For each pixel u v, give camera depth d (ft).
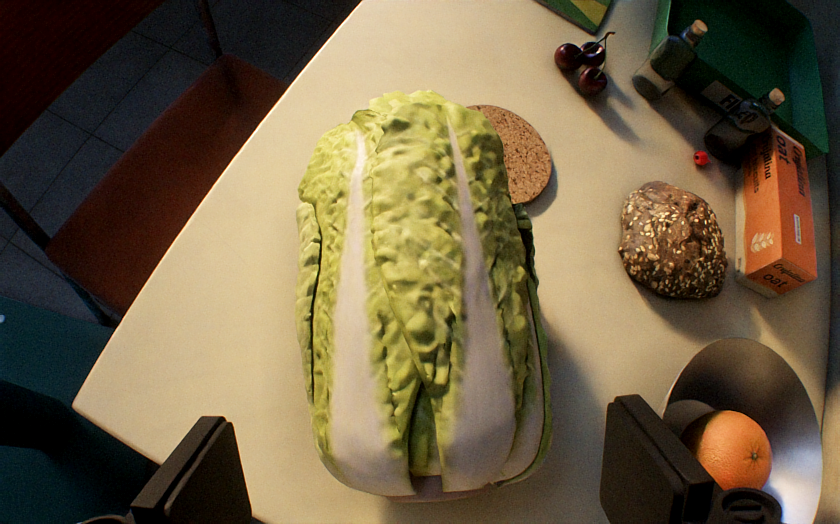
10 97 1.409
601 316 1.317
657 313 1.361
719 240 1.350
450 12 1.613
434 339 0.751
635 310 1.348
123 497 2.857
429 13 1.589
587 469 1.157
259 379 1.077
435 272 0.781
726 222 1.557
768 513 0.233
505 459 0.755
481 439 0.734
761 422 1.203
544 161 1.436
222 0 4.508
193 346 1.069
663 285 1.331
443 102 1.010
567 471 1.146
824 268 1.618
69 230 1.975
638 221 1.393
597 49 1.607
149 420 0.991
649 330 1.335
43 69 1.486
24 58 1.388
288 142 1.301
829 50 2.100
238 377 1.068
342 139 0.947
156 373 1.030
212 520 0.327
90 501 2.790
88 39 1.608
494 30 1.626
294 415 1.066
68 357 3.082
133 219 2.061
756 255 1.407
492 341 0.782
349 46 1.464
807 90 1.855
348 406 0.761
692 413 1.262
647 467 0.299
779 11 2.069
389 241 0.797
